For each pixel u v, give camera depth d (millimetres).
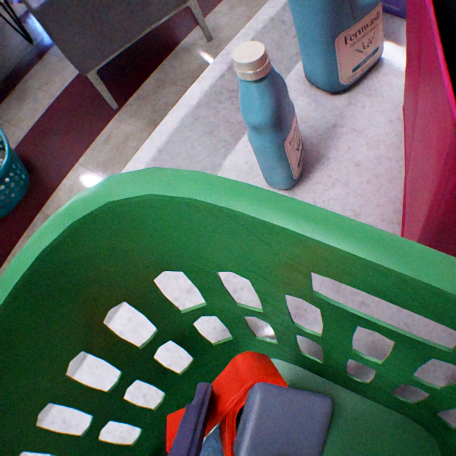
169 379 357
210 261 253
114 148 1844
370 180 466
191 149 513
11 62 2778
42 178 1929
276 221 178
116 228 231
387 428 335
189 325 331
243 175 527
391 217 437
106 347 284
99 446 309
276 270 219
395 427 333
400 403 306
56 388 258
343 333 242
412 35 312
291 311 426
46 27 1440
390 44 556
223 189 194
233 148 550
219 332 441
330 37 446
